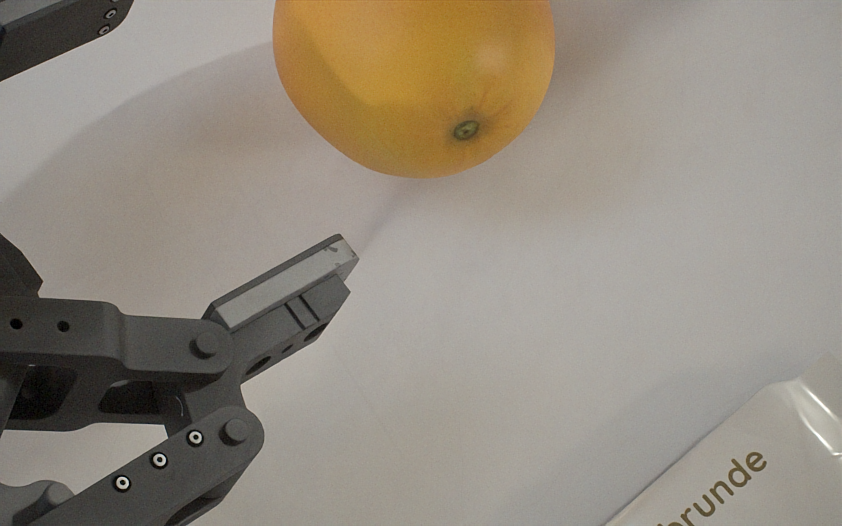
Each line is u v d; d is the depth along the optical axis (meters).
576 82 0.564
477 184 0.558
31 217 0.553
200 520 0.538
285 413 0.544
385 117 0.504
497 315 0.550
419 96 0.500
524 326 0.550
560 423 0.545
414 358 0.548
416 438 0.543
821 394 0.540
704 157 0.560
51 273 0.550
